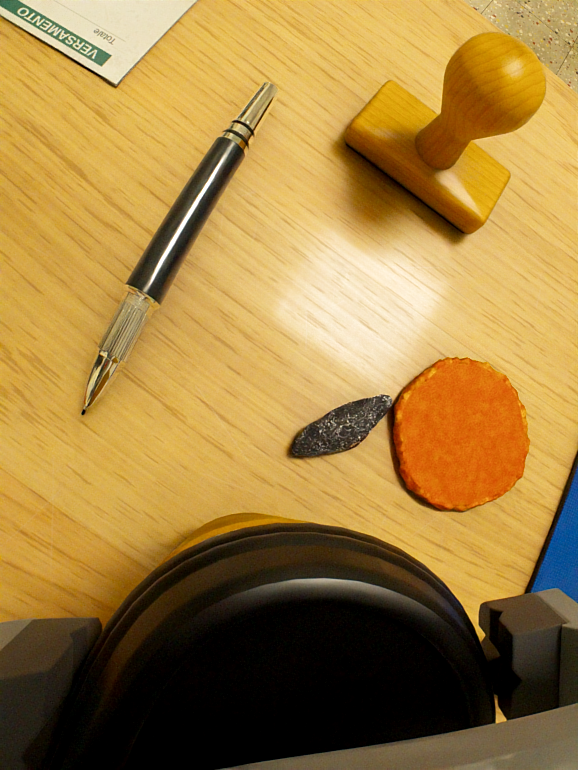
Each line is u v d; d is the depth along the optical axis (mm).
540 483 201
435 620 70
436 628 70
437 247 212
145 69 183
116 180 168
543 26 1418
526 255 229
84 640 67
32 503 130
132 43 182
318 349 182
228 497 156
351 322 190
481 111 158
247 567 65
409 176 201
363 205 205
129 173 171
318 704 61
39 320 146
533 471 201
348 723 62
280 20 213
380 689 65
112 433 147
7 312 142
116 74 176
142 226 168
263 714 58
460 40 251
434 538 178
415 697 67
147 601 62
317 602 65
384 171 207
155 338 161
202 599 59
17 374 138
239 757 55
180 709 54
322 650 64
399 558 79
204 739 54
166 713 53
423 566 83
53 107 164
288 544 73
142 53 182
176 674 55
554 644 73
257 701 58
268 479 163
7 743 55
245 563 67
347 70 219
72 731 54
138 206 170
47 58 167
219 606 59
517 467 193
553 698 72
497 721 164
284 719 59
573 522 197
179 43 192
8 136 155
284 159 197
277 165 195
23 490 130
